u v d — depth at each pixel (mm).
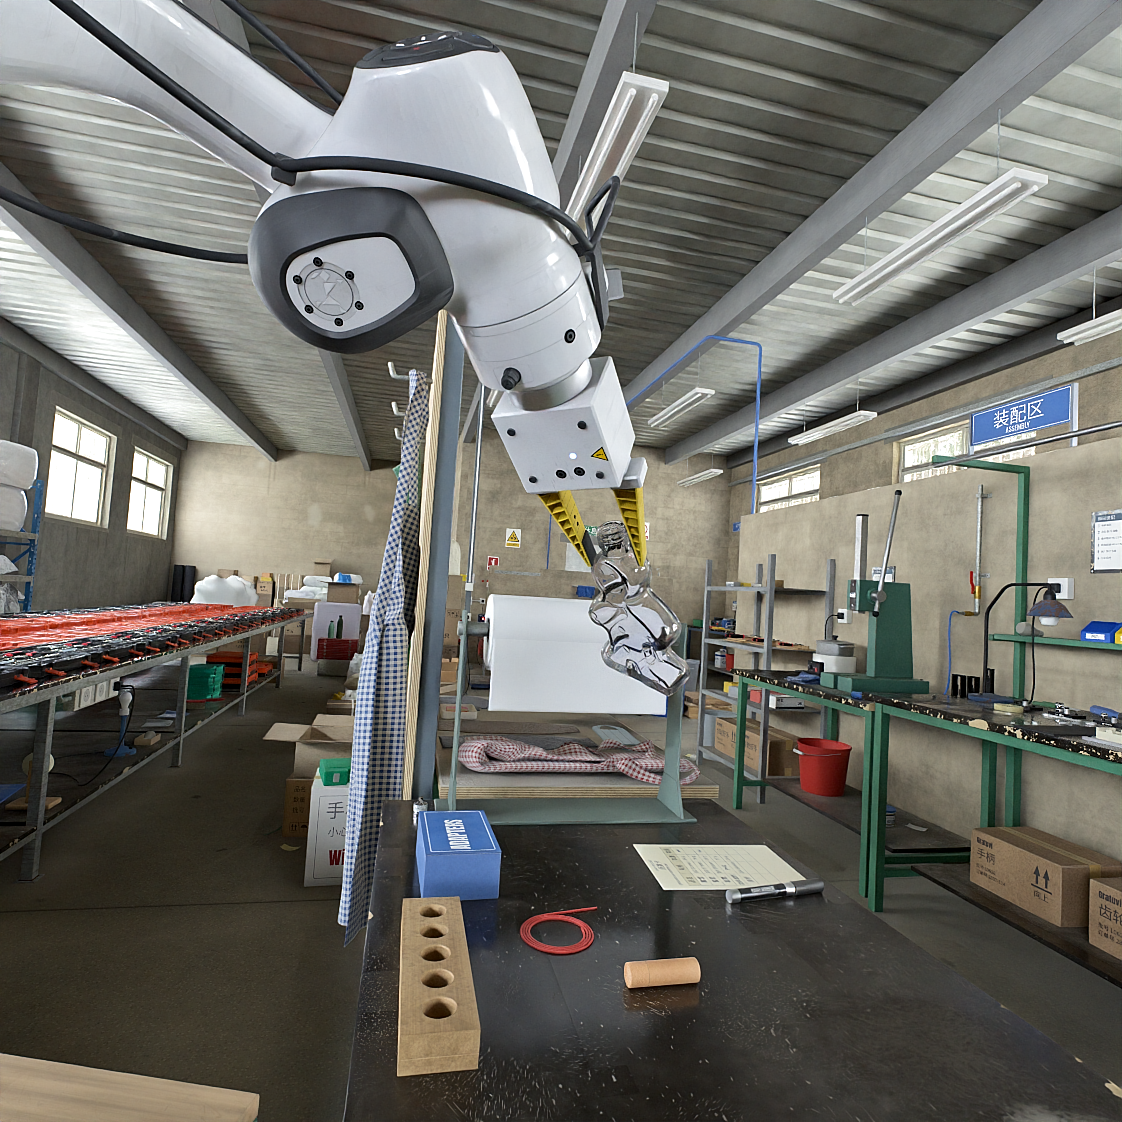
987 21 2887
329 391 9184
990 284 4979
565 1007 583
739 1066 522
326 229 333
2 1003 1731
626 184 4189
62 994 1782
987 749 2882
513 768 1288
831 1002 615
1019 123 3463
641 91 2477
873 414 6331
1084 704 2546
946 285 5206
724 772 4607
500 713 1973
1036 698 2741
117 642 3320
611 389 461
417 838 893
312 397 9533
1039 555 2774
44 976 1855
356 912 1227
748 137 3692
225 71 384
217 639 4253
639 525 530
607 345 6855
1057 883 2175
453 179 322
